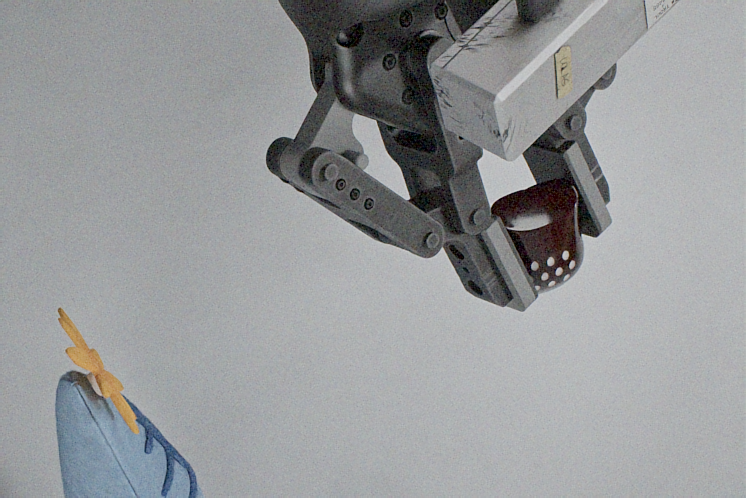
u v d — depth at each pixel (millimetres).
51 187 823
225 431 771
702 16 817
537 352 768
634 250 780
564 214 577
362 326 781
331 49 521
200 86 833
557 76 462
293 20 528
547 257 584
